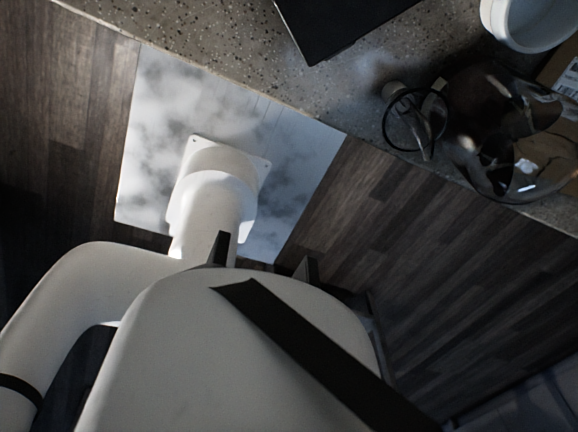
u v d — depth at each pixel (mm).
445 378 2623
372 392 62
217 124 497
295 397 65
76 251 312
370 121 319
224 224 421
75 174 1373
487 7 249
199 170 460
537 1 259
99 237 1588
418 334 2214
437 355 2395
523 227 1653
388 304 1997
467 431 2925
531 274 1878
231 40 271
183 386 63
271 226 623
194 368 65
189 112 484
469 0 260
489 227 1644
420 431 57
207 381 64
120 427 58
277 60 282
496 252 1756
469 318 2123
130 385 64
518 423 2579
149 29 264
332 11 226
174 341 70
